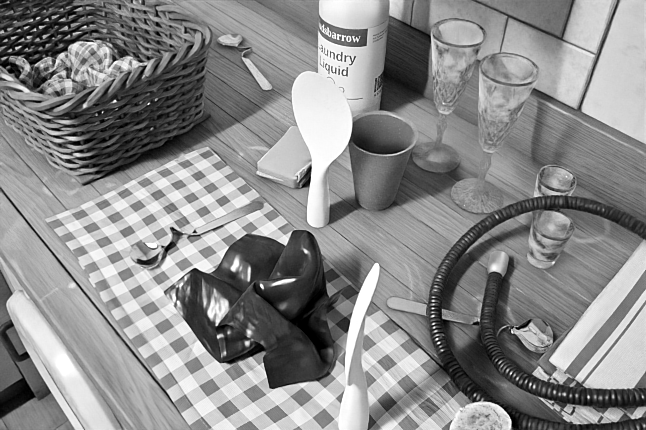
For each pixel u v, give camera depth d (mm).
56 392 1206
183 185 817
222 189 813
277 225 770
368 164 726
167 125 898
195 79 850
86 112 742
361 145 783
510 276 721
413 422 590
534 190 825
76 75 933
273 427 584
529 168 856
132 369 628
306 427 585
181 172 834
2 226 764
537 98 818
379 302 692
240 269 707
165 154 865
